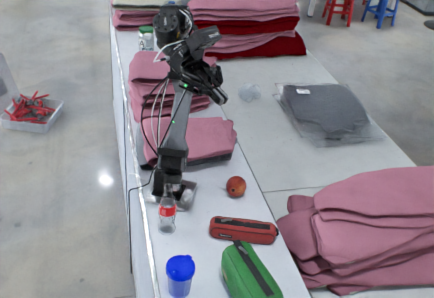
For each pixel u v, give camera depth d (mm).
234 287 1160
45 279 2298
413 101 4218
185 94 1442
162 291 1216
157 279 1243
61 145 3208
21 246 2454
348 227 1361
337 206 1383
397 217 1386
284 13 2702
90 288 2278
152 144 1592
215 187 1578
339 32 5509
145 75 1802
